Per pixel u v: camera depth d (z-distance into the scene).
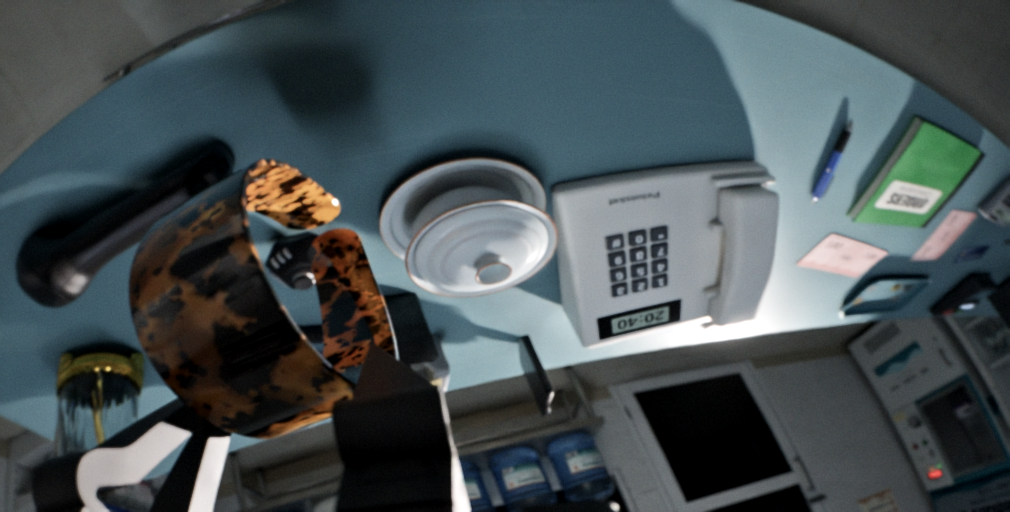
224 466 2.390
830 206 0.371
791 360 3.101
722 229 0.343
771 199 0.296
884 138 0.242
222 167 0.177
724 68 0.181
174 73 0.077
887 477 2.939
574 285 0.395
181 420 0.112
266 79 0.131
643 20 0.131
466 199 0.251
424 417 0.079
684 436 2.889
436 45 0.145
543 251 0.305
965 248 0.463
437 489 0.075
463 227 0.256
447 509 0.073
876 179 0.314
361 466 0.080
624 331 0.460
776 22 0.098
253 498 2.606
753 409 2.979
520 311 0.484
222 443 0.131
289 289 0.339
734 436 2.918
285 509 2.289
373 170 0.245
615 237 0.344
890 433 3.033
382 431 0.078
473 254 0.276
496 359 0.580
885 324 2.638
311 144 0.203
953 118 0.151
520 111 0.220
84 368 0.278
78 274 0.165
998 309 0.642
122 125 0.103
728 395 2.989
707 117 0.241
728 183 0.296
